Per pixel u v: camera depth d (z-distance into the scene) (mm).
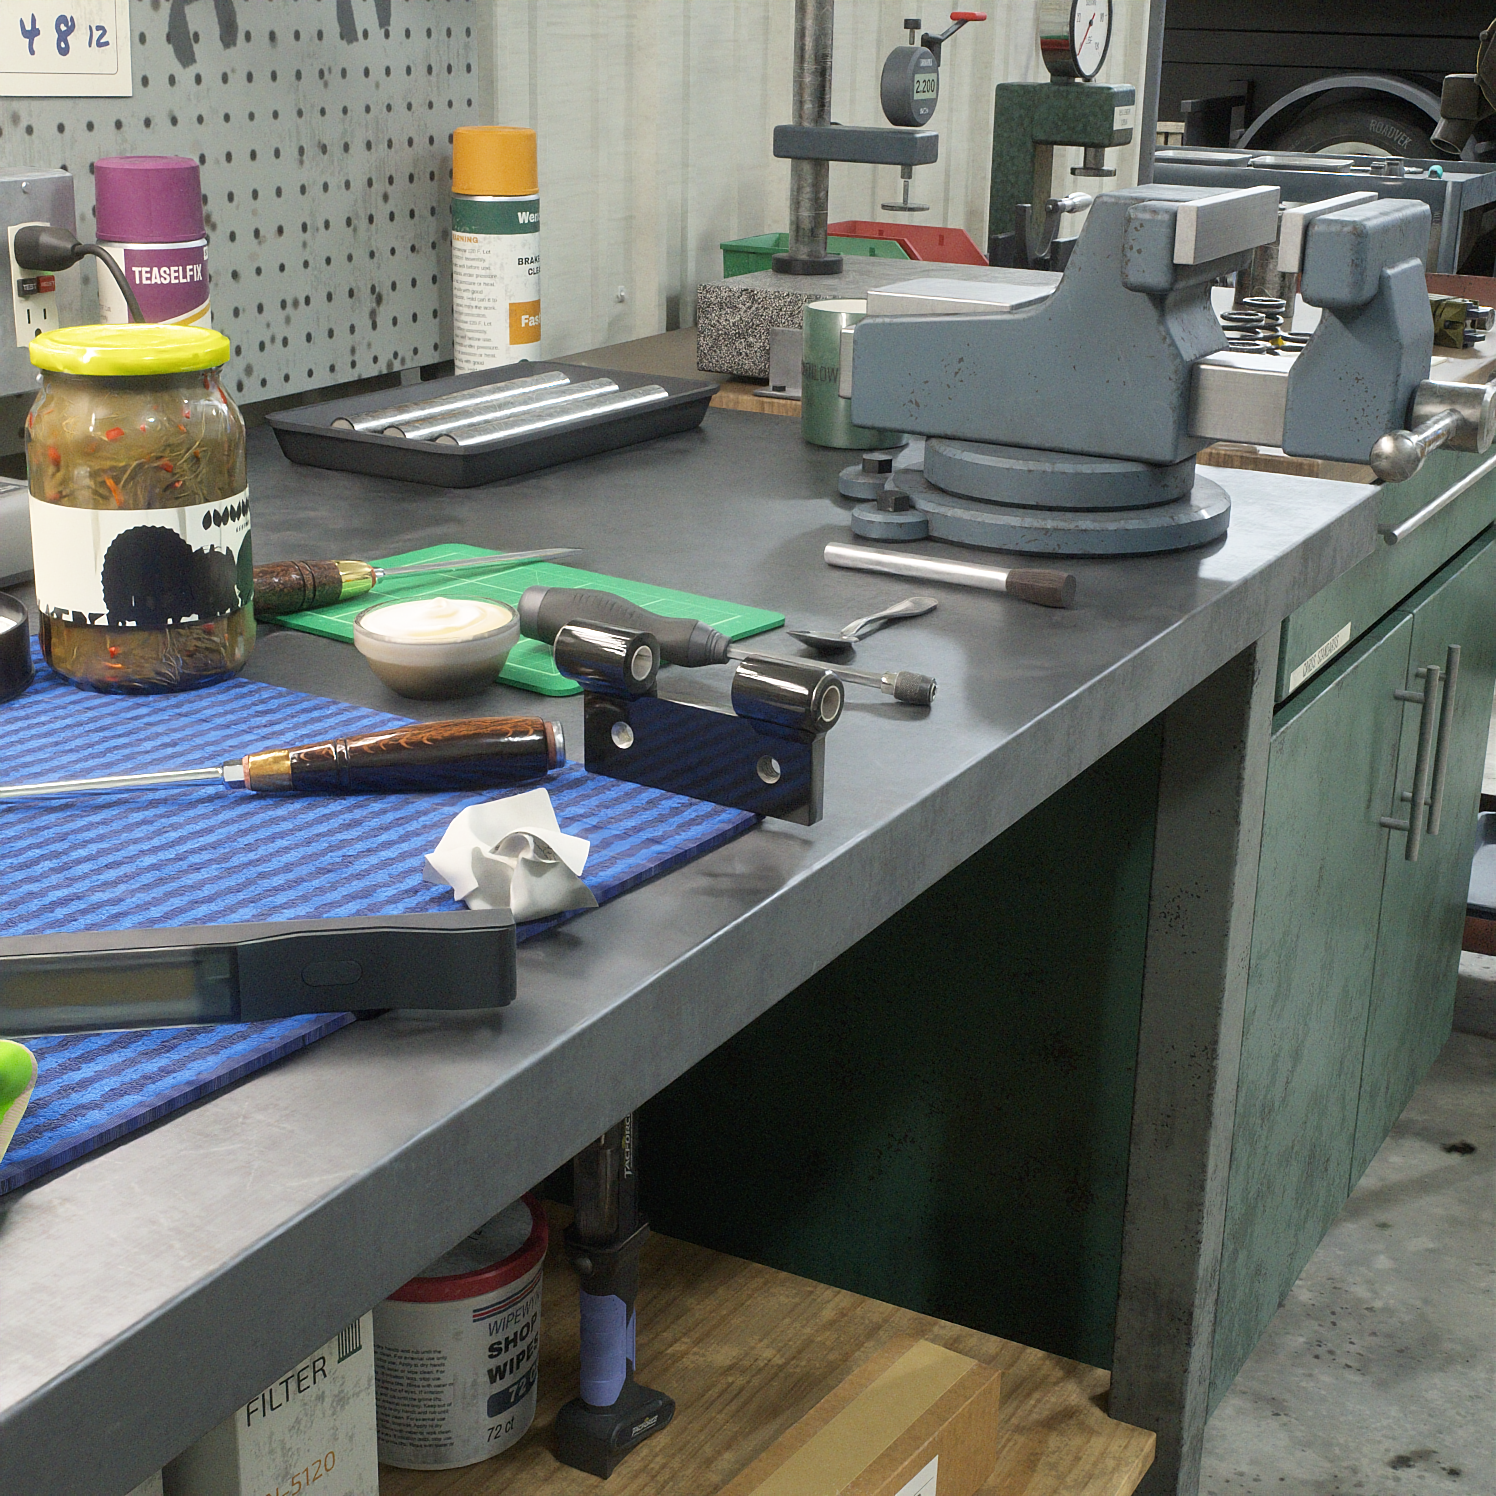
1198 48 9526
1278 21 9344
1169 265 1279
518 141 1729
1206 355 1355
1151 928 1619
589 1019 738
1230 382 1327
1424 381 1298
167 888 820
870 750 997
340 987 723
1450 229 4261
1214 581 1291
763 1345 1828
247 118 1582
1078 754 1102
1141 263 1284
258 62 1582
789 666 874
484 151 1725
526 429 1554
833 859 878
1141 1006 1640
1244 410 1328
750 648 1083
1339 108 8636
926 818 951
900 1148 1972
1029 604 1235
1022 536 1332
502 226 1740
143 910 800
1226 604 1276
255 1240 605
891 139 1862
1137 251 1284
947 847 976
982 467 1358
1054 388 1360
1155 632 1188
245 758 904
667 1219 2117
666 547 1340
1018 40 2833
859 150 1878
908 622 1196
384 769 907
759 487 1502
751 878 854
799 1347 1826
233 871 836
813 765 886
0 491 1222
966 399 1389
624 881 838
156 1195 626
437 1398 1641
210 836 869
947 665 1123
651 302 2160
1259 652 1538
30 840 862
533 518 1404
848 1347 1827
